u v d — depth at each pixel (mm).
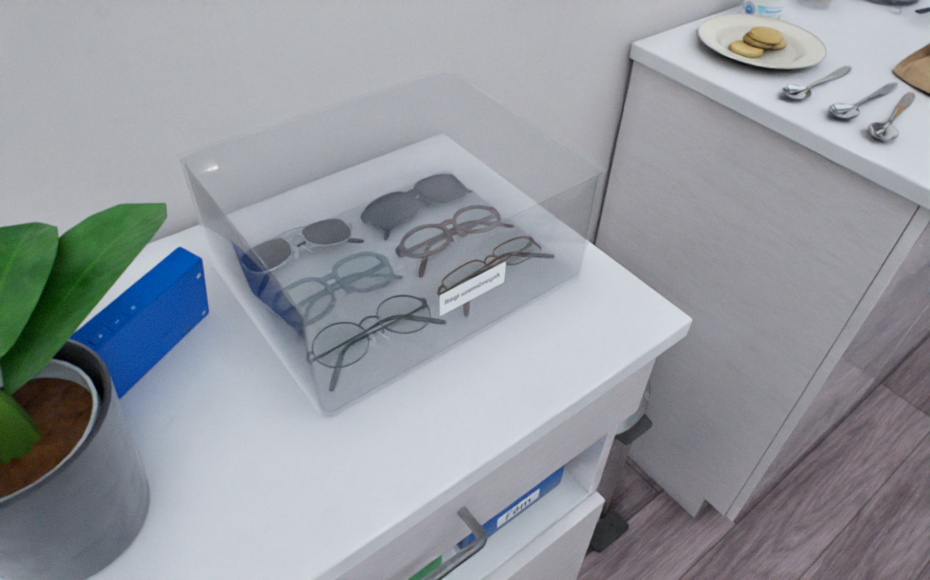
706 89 936
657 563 1341
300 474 503
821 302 944
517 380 576
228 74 649
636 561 1342
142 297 522
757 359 1085
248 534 467
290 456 514
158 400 547
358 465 511
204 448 516
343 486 497
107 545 430
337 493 493
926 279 1078
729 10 1117
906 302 1083
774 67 922
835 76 945
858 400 1659
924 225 788
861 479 1495
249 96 677
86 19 546
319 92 726
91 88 578
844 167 836
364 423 538
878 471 1512
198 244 689
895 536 1398
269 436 526
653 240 1166
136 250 423
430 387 567
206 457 510
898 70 955
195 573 446
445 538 598
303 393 558
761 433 1146
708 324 1142
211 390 556
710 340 1154
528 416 549
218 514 477
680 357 1235
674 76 970
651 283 1216
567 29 916
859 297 893
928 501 1460
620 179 1170
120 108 603
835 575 1333
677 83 989
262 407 546
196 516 475
